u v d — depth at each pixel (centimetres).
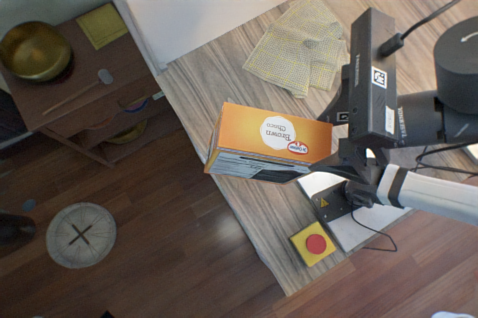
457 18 84.5
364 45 27.2
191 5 67.3
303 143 41.1
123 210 158.1
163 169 163.1
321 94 79.0
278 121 41.1
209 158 48.1
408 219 158.6
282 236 70.9
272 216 71.9
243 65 80.4
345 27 83.5
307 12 83.9
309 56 77.8
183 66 80.4
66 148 165.1
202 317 147.1
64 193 159.7
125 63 105.6
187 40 76.8
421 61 81.4
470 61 23.5
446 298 150.3
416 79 80.2
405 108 31.4
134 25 60.9
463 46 24.3
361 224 68.9
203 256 153.4
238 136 39.4
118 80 104.2
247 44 82.1
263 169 47.8
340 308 148.7
